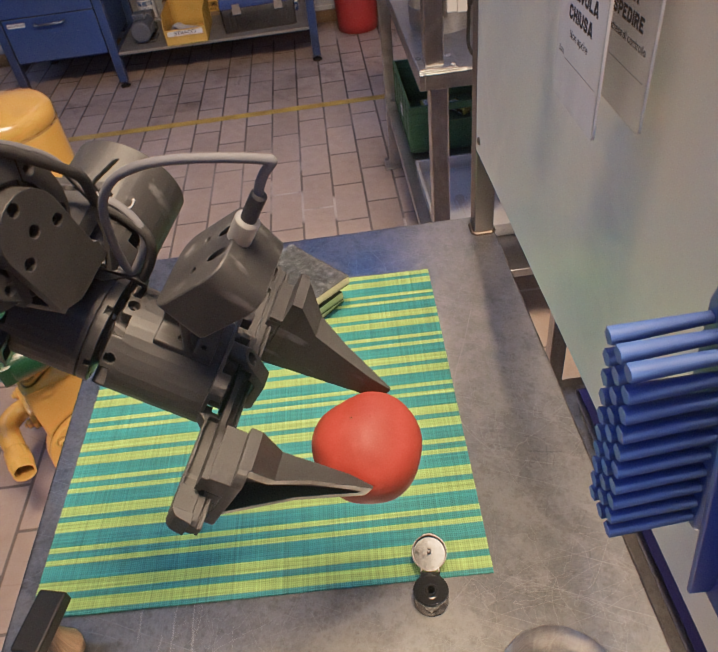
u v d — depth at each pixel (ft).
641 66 0.990
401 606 1.691
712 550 0.858
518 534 1.801
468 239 2.799
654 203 1.142
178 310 0.955
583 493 1.872
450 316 2.463
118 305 1.123
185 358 1.093
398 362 2.309
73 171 0.940
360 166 9.223
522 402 2.132
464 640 1.614
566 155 1.550
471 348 2.332
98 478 2.078
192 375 1.096
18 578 5.141
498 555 1.764
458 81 4.556
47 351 1.070
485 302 2.500
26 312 1.040
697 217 1.008
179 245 8.260
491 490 1.909
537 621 1.629
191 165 9.752
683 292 1.083
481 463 1.980
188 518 0.993
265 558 1.820
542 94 1.664
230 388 1.175
